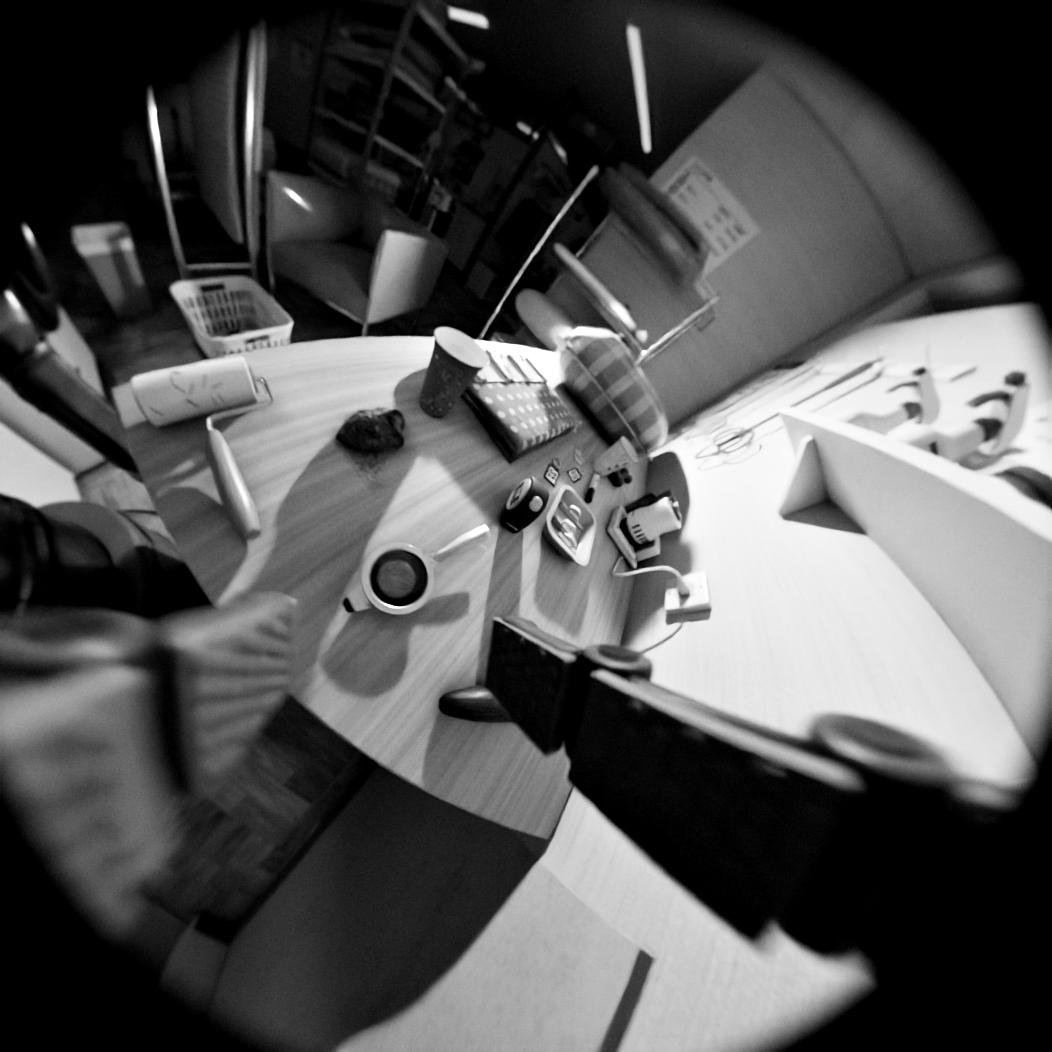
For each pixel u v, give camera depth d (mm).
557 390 664
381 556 198
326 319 994
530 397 428
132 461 150
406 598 208
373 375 268
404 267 722
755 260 575
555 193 1593
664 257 708
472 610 249
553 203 1787
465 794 166
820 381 421
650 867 115
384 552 197
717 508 484
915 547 86
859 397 265
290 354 198
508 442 354
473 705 181
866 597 134
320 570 171
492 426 358
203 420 127
